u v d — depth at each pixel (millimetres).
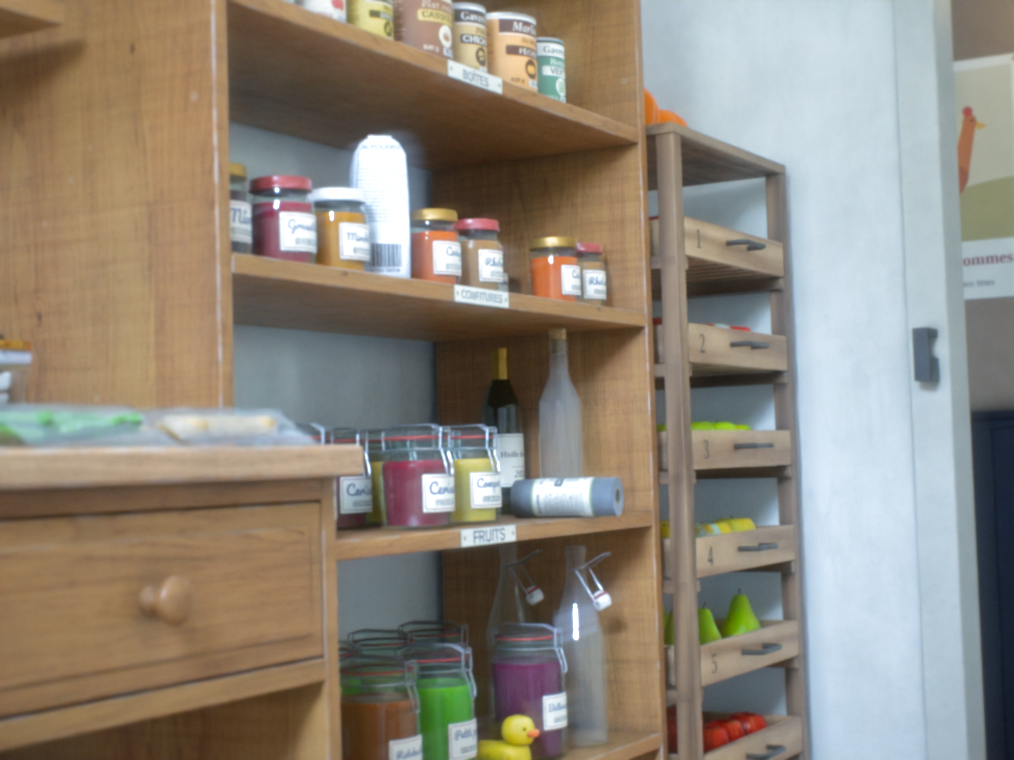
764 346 2725
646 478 2506
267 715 1504
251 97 2137
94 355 1734
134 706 1261
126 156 1721
